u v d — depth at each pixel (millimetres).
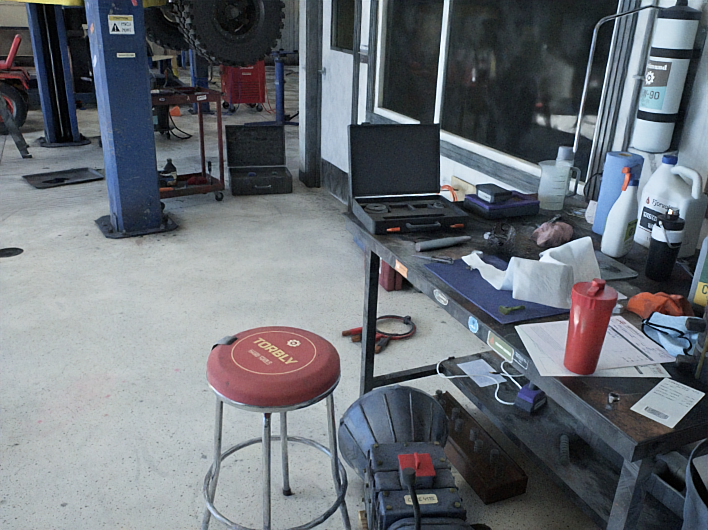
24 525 2047
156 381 2823
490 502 2209
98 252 4150
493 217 2259
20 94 7088
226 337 1789
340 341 3213
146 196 4449
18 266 3897
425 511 1740
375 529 1812
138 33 4048
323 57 5276
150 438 2466
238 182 5368
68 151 6596
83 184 5537
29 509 2110
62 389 2739
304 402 1608
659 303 1579
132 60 4087
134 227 4483
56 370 2871
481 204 2273
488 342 1551
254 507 2158
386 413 2084
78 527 2049
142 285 3720
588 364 1319
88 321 3299
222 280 3829
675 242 1754
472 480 2267
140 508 2134
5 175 5696
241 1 5223
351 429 2131
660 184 1987
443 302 1723
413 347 3187
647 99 2129
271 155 5778
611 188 2094
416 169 2335
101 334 3182
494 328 1516
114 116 4150
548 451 2165
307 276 3932
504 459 2320
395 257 1953
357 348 3156
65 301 3495
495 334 1499
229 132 5652
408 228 2096
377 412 2095
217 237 4487
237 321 3363
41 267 3897
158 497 2183
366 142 2267
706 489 1507
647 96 2127
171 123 8163
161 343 3125
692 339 1468
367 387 2518
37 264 3936
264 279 3866
